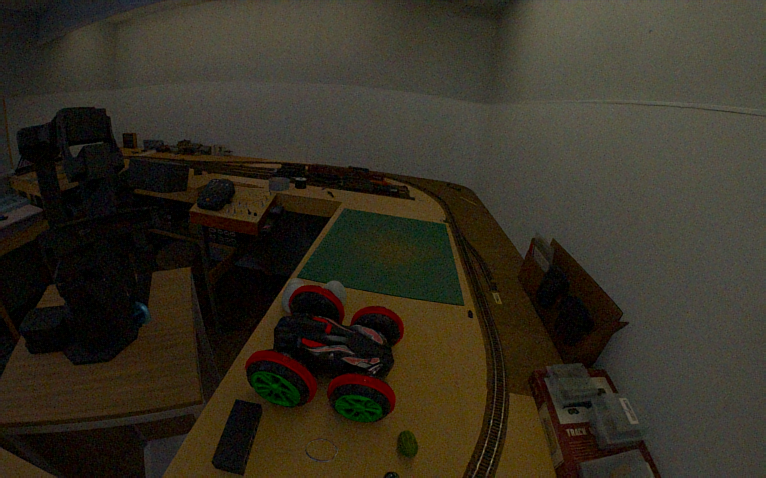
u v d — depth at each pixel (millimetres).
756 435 108
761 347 145
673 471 198
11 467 133
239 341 1716
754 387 137
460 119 1842
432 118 1868
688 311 286
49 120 1456
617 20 500
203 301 2005
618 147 521
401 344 564
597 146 605
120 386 364
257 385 371
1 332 1019
